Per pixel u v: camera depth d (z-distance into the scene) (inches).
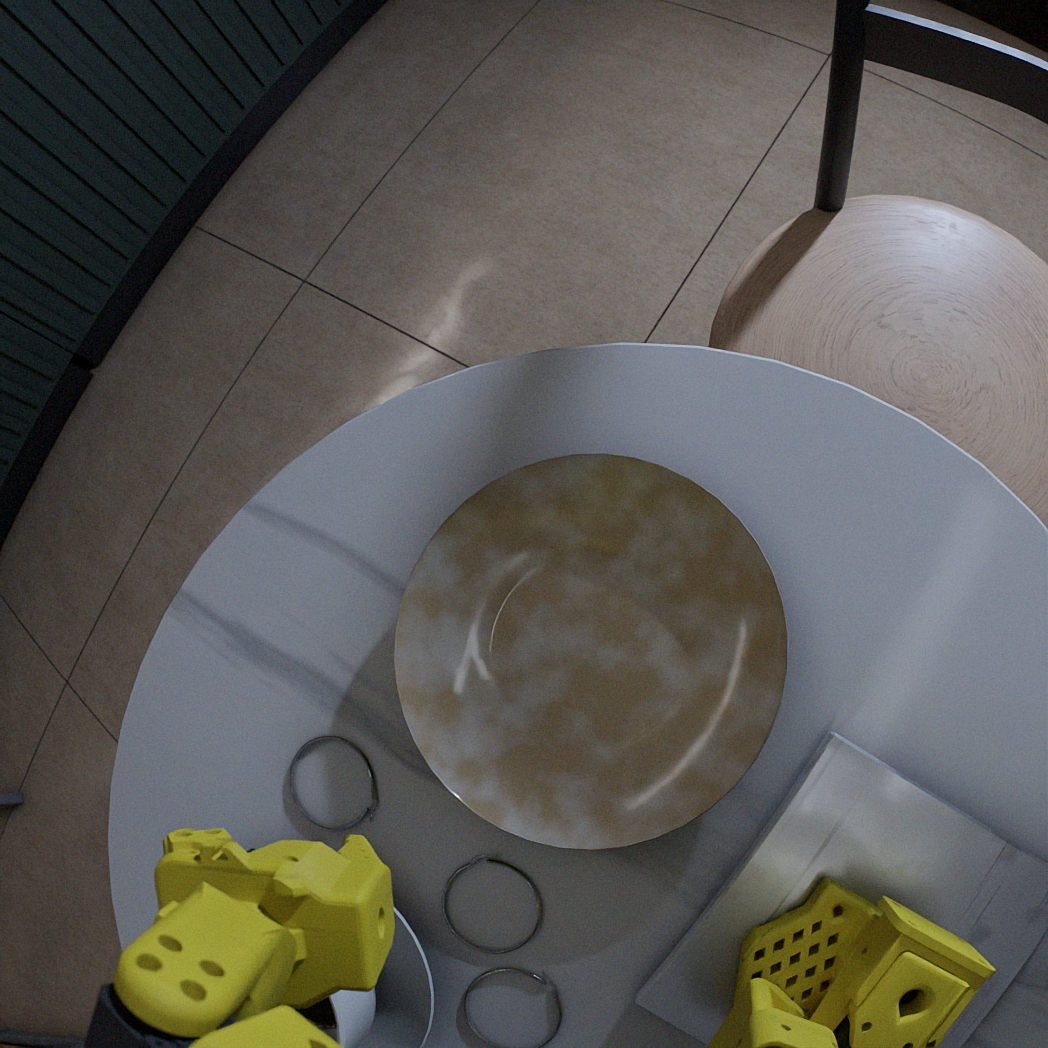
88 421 54.96
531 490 14.09
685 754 12.56
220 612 15.76
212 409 51.77
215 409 51.70
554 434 14.87
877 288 24.36
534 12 54.09
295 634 15.22
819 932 10.60
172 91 46.09
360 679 14.68
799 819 11.76
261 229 54.74
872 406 13.53
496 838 13.39
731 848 12.41
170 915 5.25
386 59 56.43
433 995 12.23
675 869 12.54
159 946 4.69
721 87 48.33
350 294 51.05
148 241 53.70
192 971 4.62
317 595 15.29
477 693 13.74
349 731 14.50
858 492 13.27
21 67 34.35
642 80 49.93
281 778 14.60
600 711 13.31
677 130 48.23
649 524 13.60
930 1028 7.99
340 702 14.67
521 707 13.65
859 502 13.23
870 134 44.93
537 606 14.00
